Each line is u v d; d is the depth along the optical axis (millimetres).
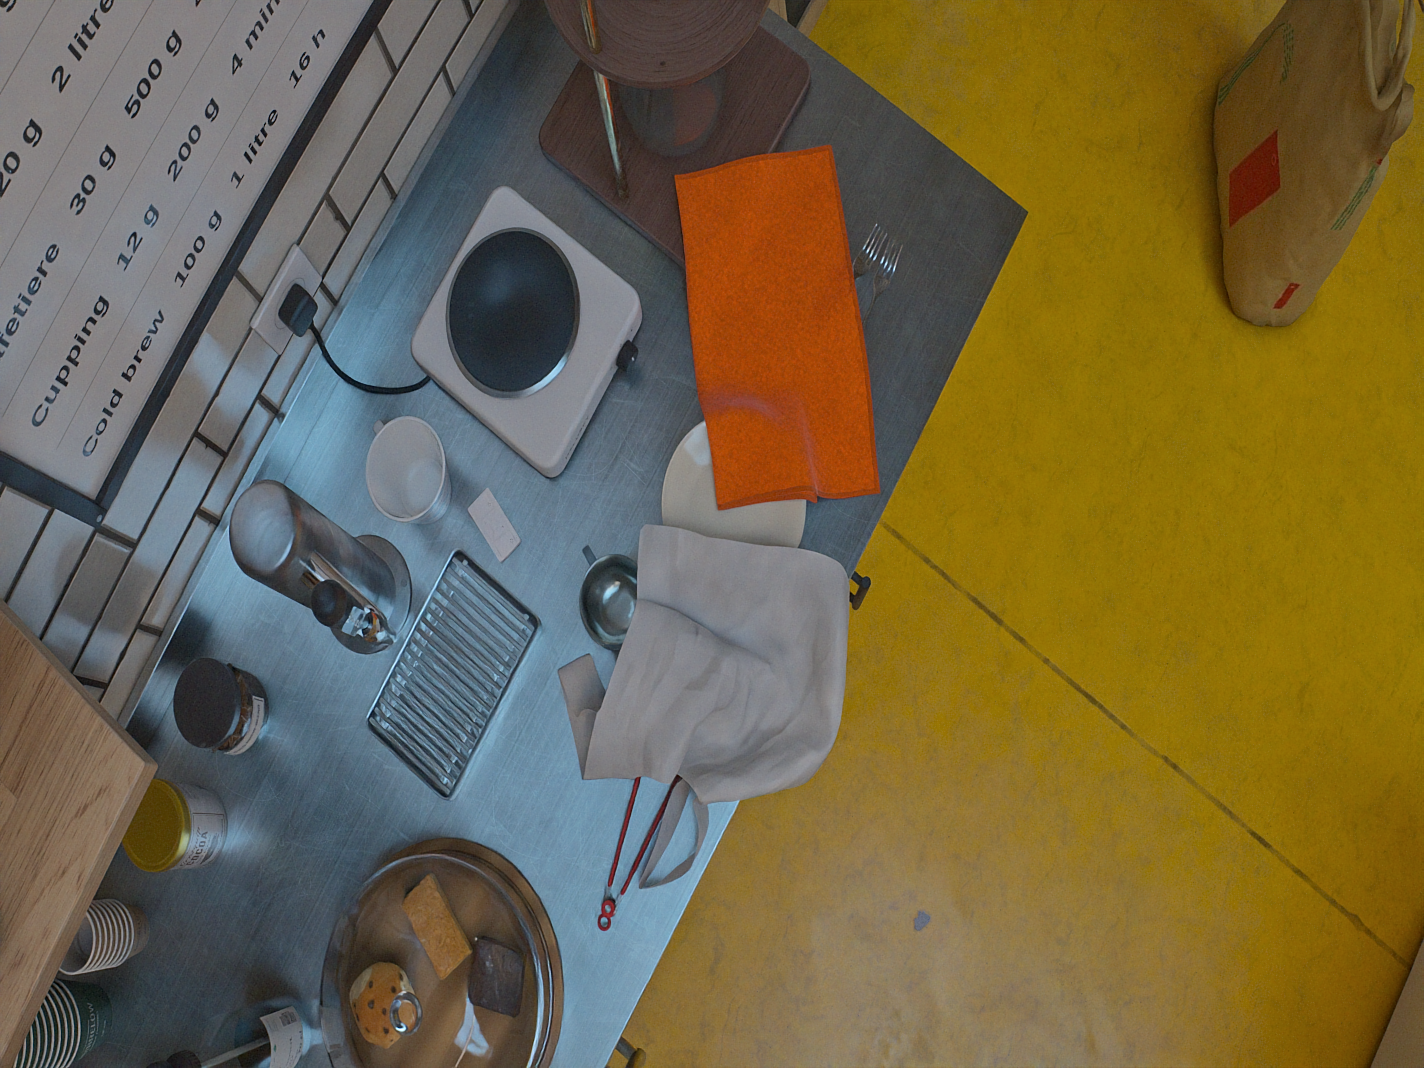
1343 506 2479
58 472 1112
